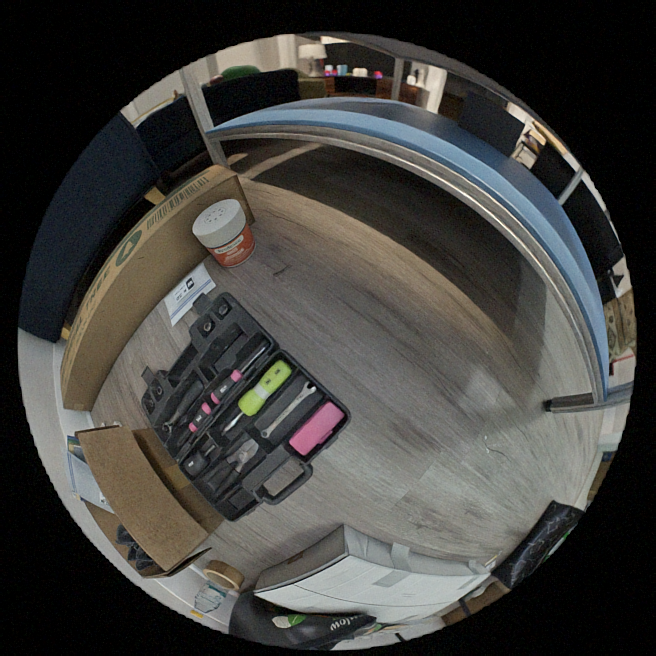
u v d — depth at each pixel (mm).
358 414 280
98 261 445
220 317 302
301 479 223
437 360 297
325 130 173
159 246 245
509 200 111
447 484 240
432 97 521
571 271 91
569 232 135
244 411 252
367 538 208
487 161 151
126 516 61
